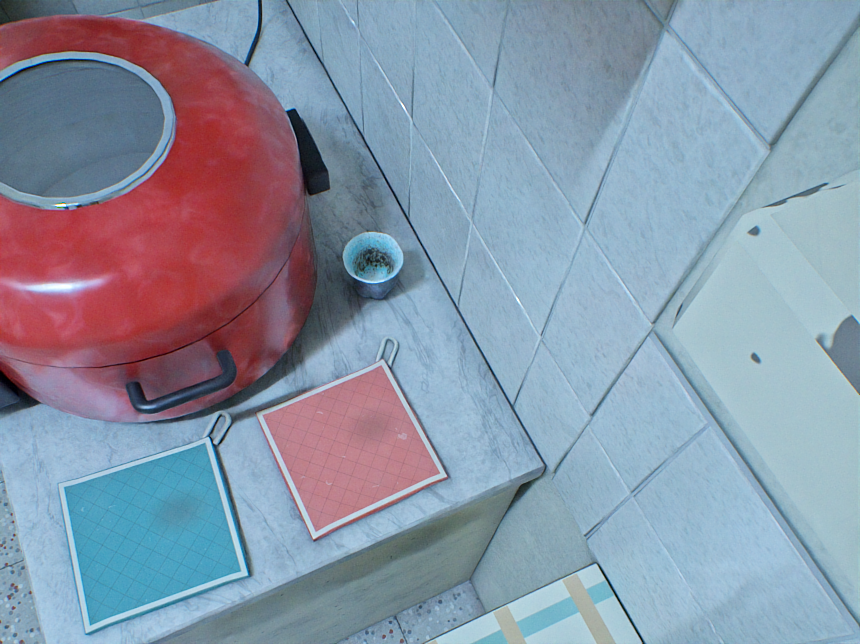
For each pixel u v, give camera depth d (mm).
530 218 565
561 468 708
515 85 509
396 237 866
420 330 813
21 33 657
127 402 678
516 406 761
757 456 420
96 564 684
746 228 70
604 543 680
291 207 641
